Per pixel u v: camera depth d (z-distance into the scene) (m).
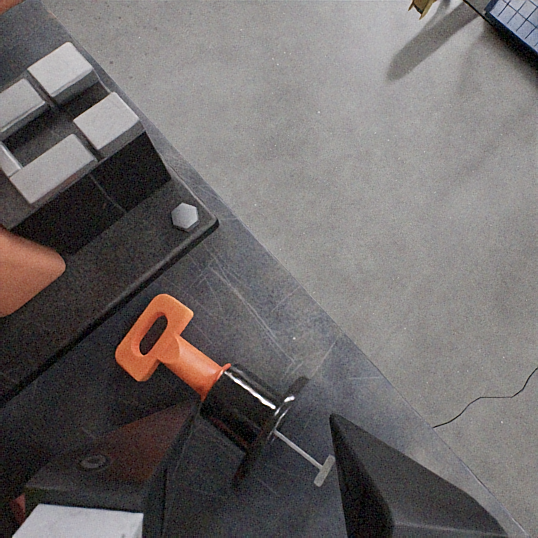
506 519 0.140
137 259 0.141
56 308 0.136
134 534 0.064
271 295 0.153
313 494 0.139
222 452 0.140
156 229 0.144
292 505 0.138
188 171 0.162
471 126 1.196
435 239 1.114
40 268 0.121
